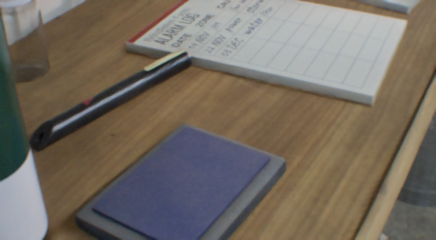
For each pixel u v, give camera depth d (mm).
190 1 582
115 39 534
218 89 460
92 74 481
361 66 470
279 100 446
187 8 567
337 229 332
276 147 397
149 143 402
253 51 492
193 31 524
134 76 445
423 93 455
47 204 351
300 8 566
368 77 455
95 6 599
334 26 532
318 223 337
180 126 398
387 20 544
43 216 297
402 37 533
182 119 426
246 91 457
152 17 574
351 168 378
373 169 377
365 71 463
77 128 408
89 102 415
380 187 364
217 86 464
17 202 271
